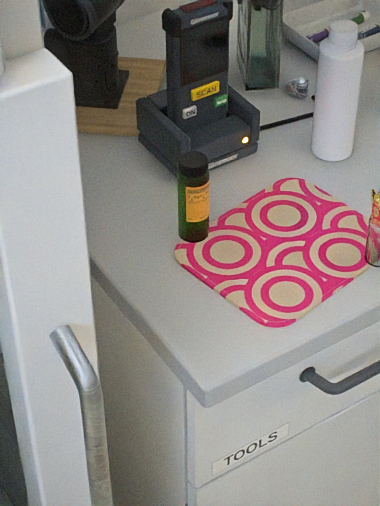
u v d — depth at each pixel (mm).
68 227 773
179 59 1189
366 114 1353
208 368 1043
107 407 1309
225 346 1064
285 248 1163
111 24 1317
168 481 1215
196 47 1189
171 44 1178
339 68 1194
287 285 1121
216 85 1235
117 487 1403
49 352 839
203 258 1152
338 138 1257
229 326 1084
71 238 781
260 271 1137
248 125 1263
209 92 1235
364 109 1361
